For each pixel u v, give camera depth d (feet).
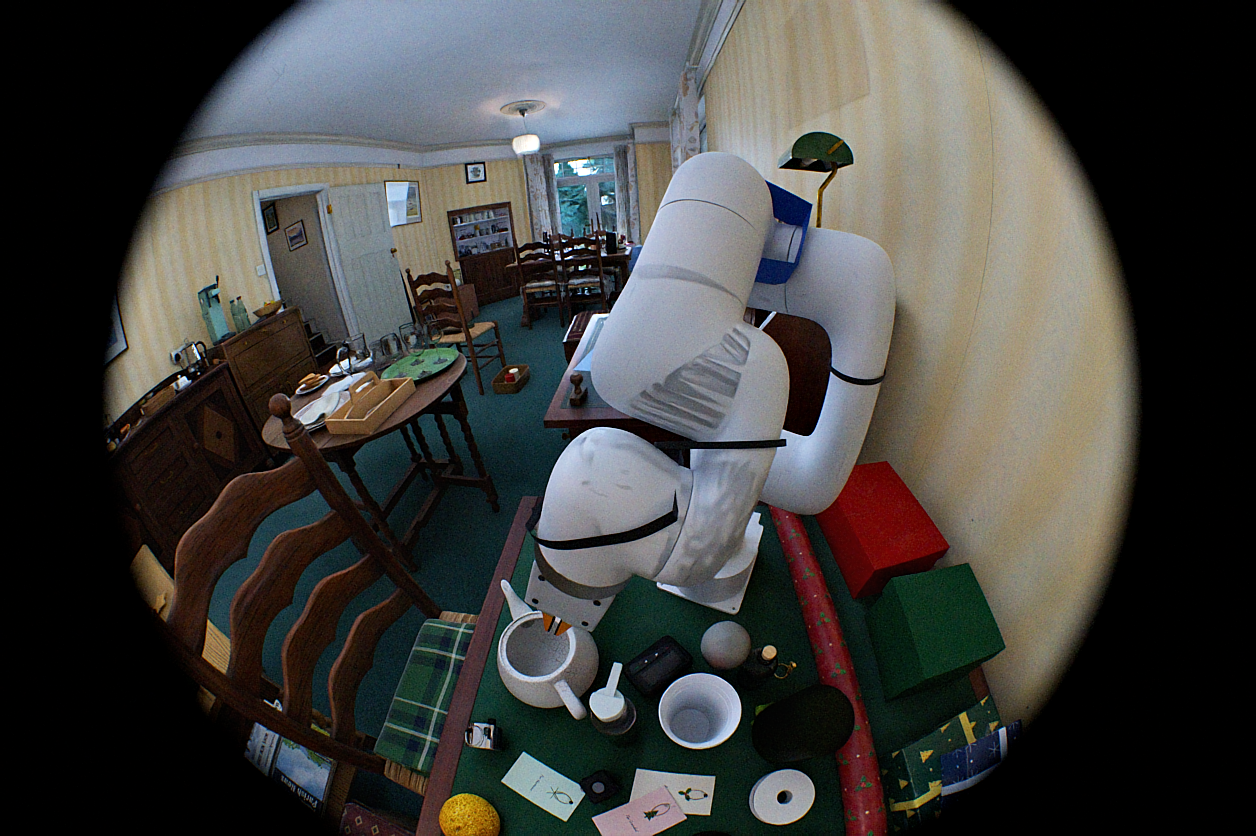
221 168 3.715
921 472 1.768
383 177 10.375
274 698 1.049
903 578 1.110
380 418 2.991
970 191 1.065
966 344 1.346
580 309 14.808
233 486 0.972
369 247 9.950
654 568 0.616
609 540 0.598
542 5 3.983
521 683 1.024
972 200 1.073
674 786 0.810
